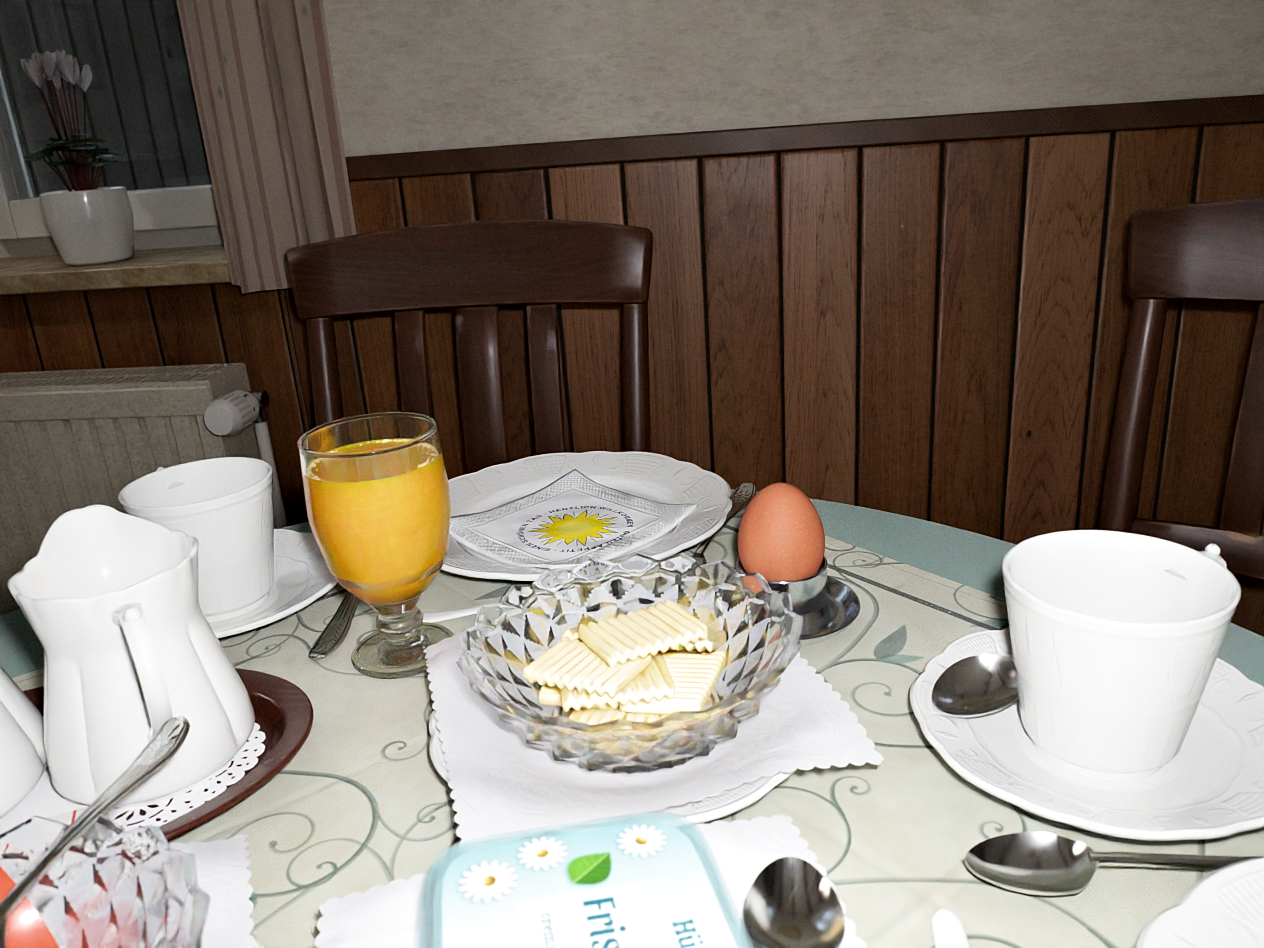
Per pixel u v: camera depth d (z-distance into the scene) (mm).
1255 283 823
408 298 1072
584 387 1345
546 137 1243
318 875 355
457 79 1232
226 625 533
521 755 397
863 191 1212
